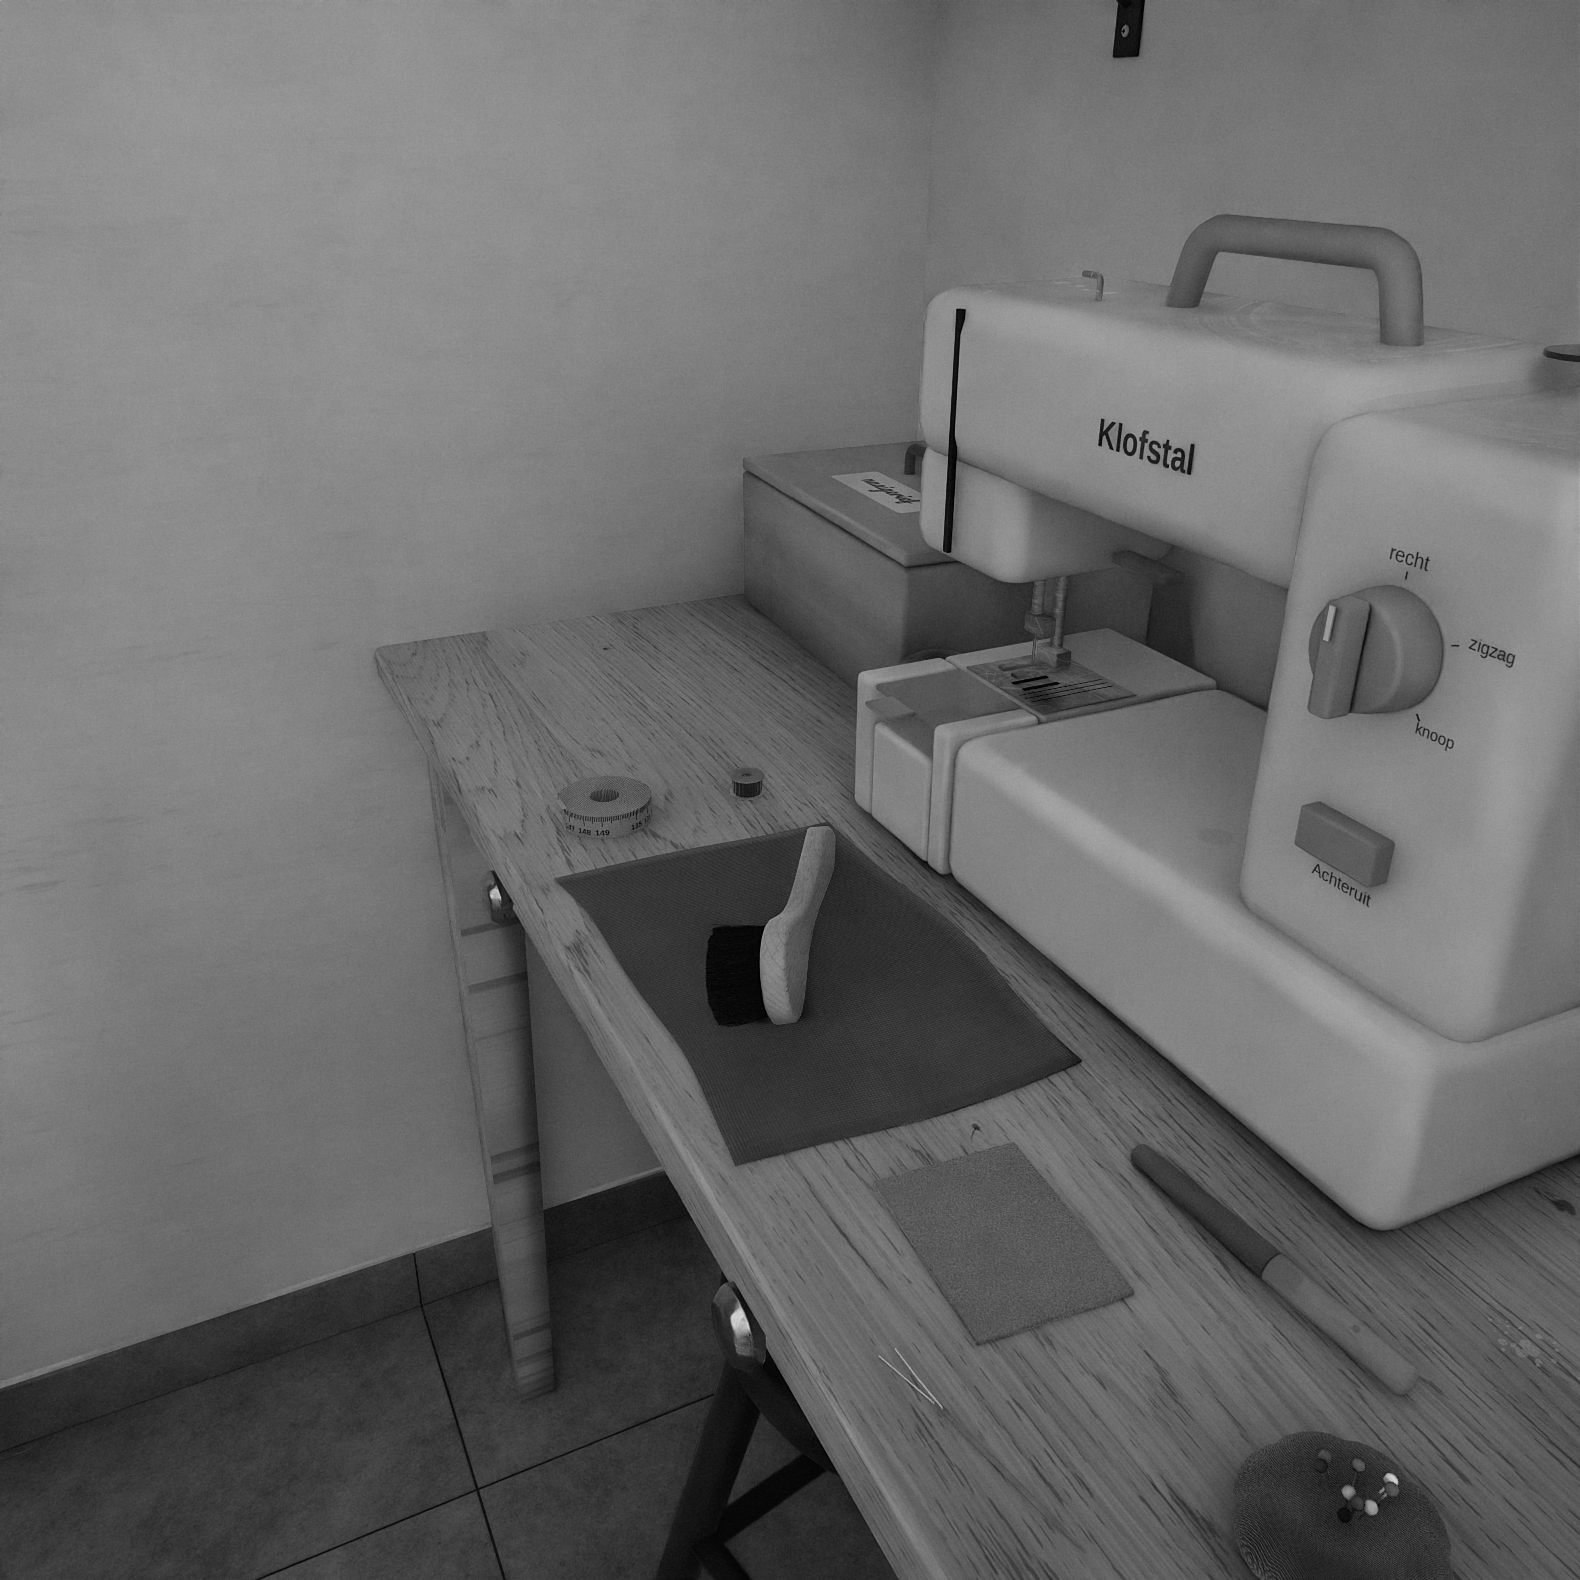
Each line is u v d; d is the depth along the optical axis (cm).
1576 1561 38.7
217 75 92.9
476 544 113.0
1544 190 69.5
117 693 105.6
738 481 120.9
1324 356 47.9
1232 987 51.9
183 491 102.0
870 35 110.6
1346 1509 36.3
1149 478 54.5
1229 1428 42.2
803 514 98.1
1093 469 57.5
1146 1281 47.4
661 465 117.2
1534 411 45.1
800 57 108.9
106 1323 127.1
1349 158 79.4
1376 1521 36.9
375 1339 137.8
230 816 113.2
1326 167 80.9
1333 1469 38.2
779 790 81.0
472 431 109.2
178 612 105.1
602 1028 60.6
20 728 103.6
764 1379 79.0
